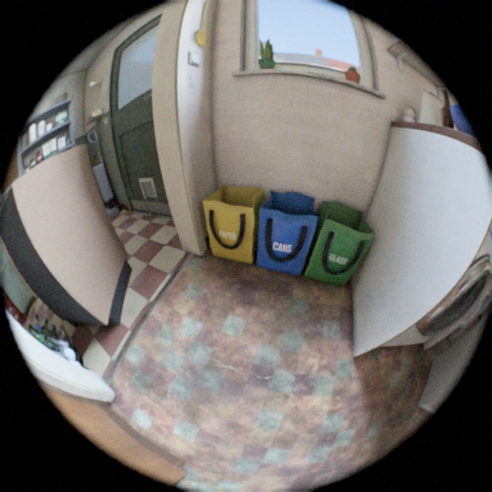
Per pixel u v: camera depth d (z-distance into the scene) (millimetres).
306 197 782
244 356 523
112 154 1012
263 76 453
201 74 427
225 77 489
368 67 231
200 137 643
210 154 775
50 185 183
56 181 213
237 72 440
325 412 296
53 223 225
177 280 803
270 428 277
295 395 383
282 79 442
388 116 348
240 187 902
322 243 651
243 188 856
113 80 446
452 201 124
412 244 315
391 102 286
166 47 200
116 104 645
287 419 303
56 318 386
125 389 308
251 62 439
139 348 486
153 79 323
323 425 248
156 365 446
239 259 886
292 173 750
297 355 516
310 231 645
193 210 756
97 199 515
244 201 910
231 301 722
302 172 728
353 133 500
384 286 440
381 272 486
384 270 467
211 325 624
